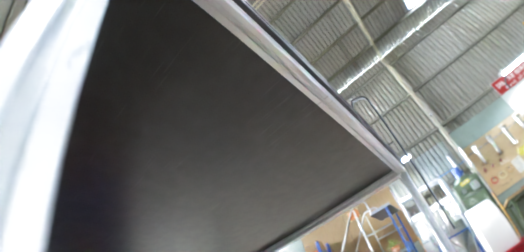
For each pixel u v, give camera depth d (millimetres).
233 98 590
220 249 1255
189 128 621
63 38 117
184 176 753
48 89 88
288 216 1178
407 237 4092
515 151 3428
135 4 395
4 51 81
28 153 71
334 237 4904
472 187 5273
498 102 3802
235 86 567
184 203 860
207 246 1184
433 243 5829
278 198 1018
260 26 482
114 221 831
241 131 678
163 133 610
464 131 4036
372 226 4524
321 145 828
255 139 717
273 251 1399
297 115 692
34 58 98
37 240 61
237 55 514
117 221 835
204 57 497
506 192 3368
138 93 514
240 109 621
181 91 539
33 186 67
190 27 448
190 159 705
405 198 6580
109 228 855
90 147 579
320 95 611
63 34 118
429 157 6791
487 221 1186
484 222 1195
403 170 1075
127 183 707
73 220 768
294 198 1057
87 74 454
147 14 412
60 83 94
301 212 1185
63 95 92
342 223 4899
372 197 4701
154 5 405
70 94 95
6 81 76
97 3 141
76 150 573
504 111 3704
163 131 606
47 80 91
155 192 772
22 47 88
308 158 863
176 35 452
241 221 1082
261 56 490
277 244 1397
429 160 6792
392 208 3973
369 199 4724
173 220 925
